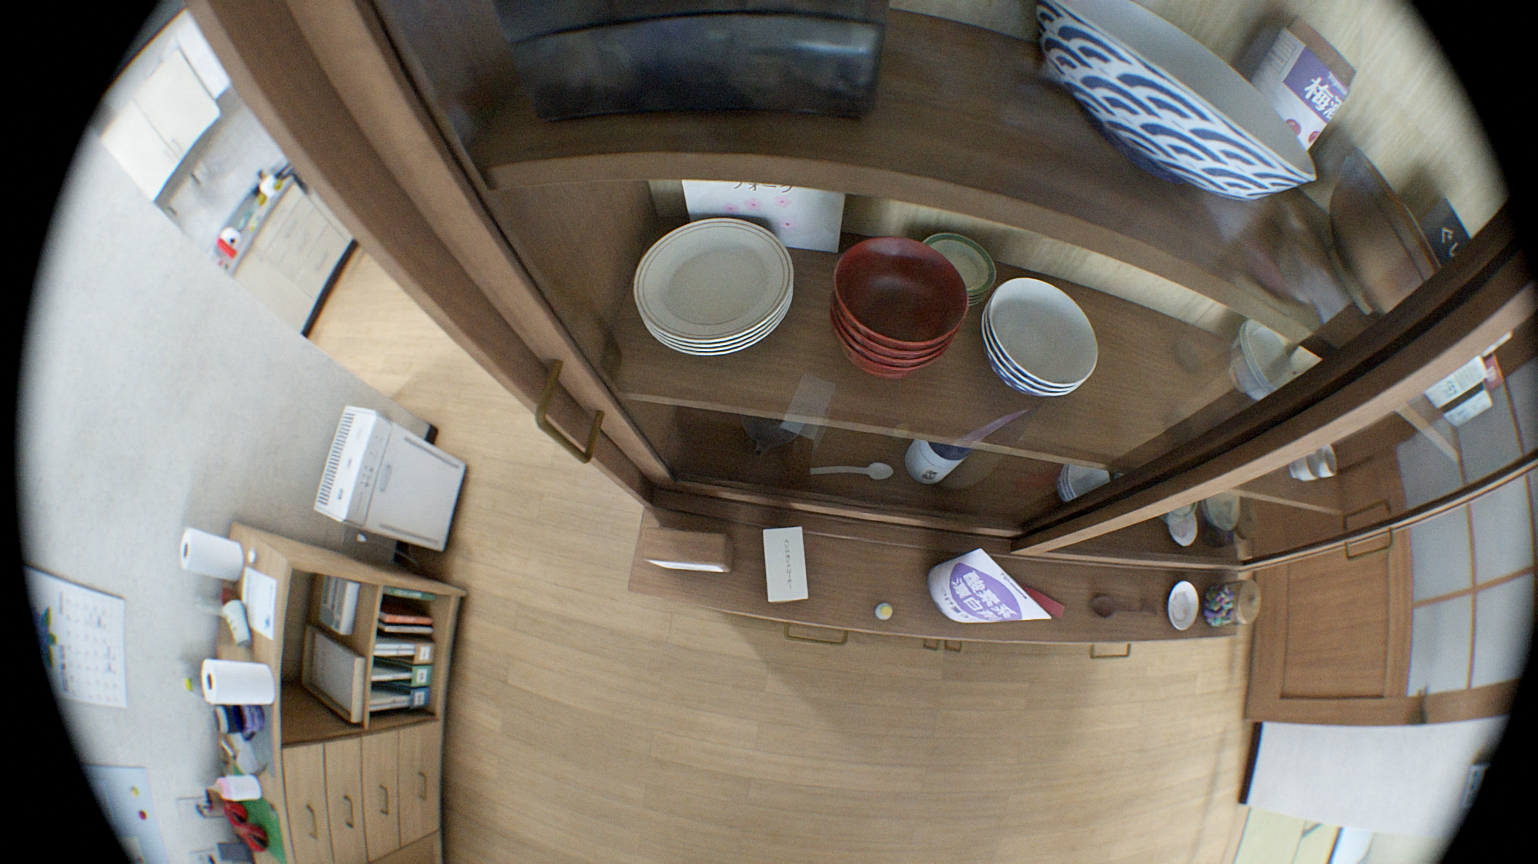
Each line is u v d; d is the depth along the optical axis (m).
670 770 1.388
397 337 1.972
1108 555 0.681
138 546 0.346
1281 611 1.302
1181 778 1.270
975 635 0.702
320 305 2.077
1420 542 0.558
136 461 0.354
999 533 0.719
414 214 0.192
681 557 0.630
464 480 1.720
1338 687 0.813
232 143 1.031
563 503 1.696
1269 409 0.237
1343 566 0.979
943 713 1.455
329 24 0.069
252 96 0.062
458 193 0.182
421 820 1.065
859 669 1.514
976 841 1.275
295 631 0.961
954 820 1.313
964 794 1.347
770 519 0.753
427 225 0.205
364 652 1.015
